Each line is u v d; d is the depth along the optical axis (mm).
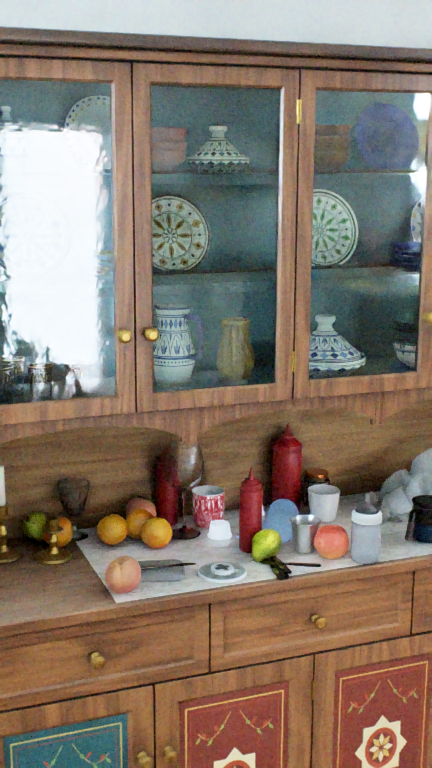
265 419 2678
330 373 2467
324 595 2326
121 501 2576
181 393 2250
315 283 2349
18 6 2252
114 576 2136
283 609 2297
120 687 2181
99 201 2400
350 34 2553
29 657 2094
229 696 2295
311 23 2510
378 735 2476
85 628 2121
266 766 2372
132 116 2088
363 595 2370
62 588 2199
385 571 2346
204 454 2634
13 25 2256
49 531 2336
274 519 2614
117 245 2126
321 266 2557
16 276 2284
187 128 2442
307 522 2442
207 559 2361
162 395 2234
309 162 2246
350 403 2439
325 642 2352
